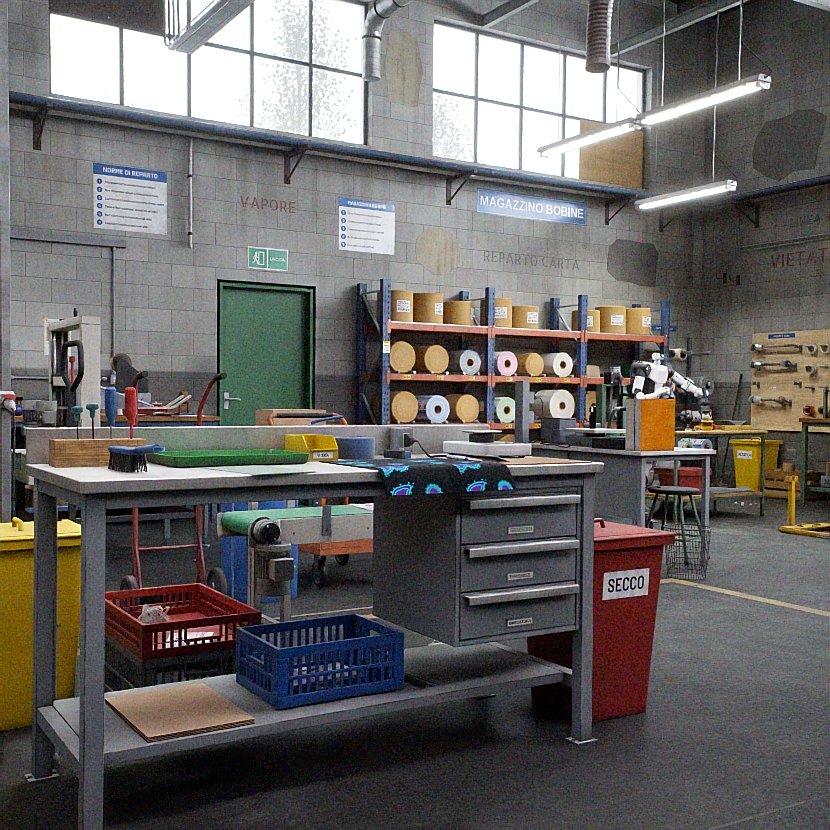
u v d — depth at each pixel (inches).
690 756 118.45
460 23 411.40
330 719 107.82
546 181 414.08
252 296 368.92
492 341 394.71
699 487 350.26
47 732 104.52
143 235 344.19
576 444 263.15
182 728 100.73
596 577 127.76
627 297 460.64
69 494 96.30
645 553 131.86
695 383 466.49
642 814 101.86
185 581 225.23
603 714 130.58
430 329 379.63
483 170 397.20
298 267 374.51
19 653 125.36
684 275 479.12
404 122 396.63
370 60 354.01
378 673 120.11
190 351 353.80
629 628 131.60
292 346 377.78
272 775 111.06
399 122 395.45
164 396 349.41
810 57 434.56
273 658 108.47
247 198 363.33
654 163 466.93
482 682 119.67
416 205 400.53
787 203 444.16
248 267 364.15
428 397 384.35
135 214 342.51
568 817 100.84
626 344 461.14
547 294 436.37
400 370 377.39
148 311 345.73
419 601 118.68
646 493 353.57
